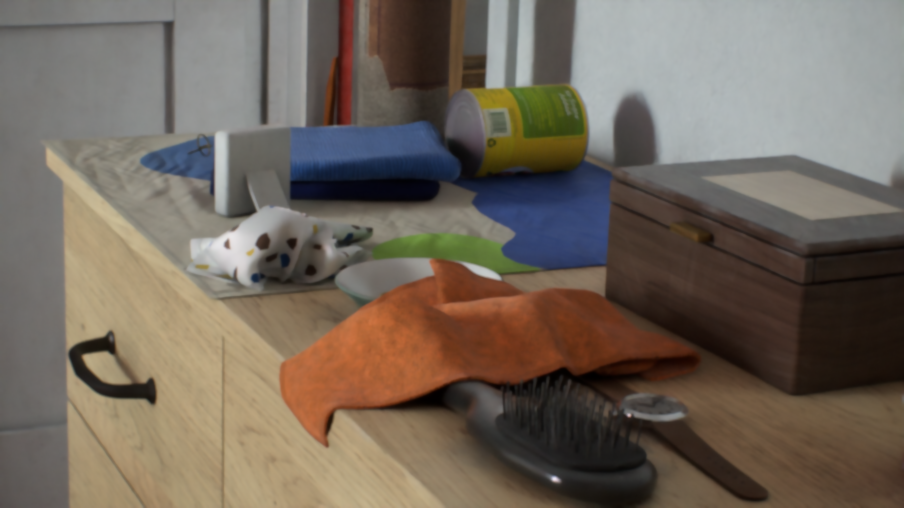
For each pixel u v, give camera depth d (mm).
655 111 1609
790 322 1060
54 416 2675
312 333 1150
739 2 1476
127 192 1493
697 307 1146
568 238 1397
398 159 1485
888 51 1307
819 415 1035
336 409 1018
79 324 1658
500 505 894
